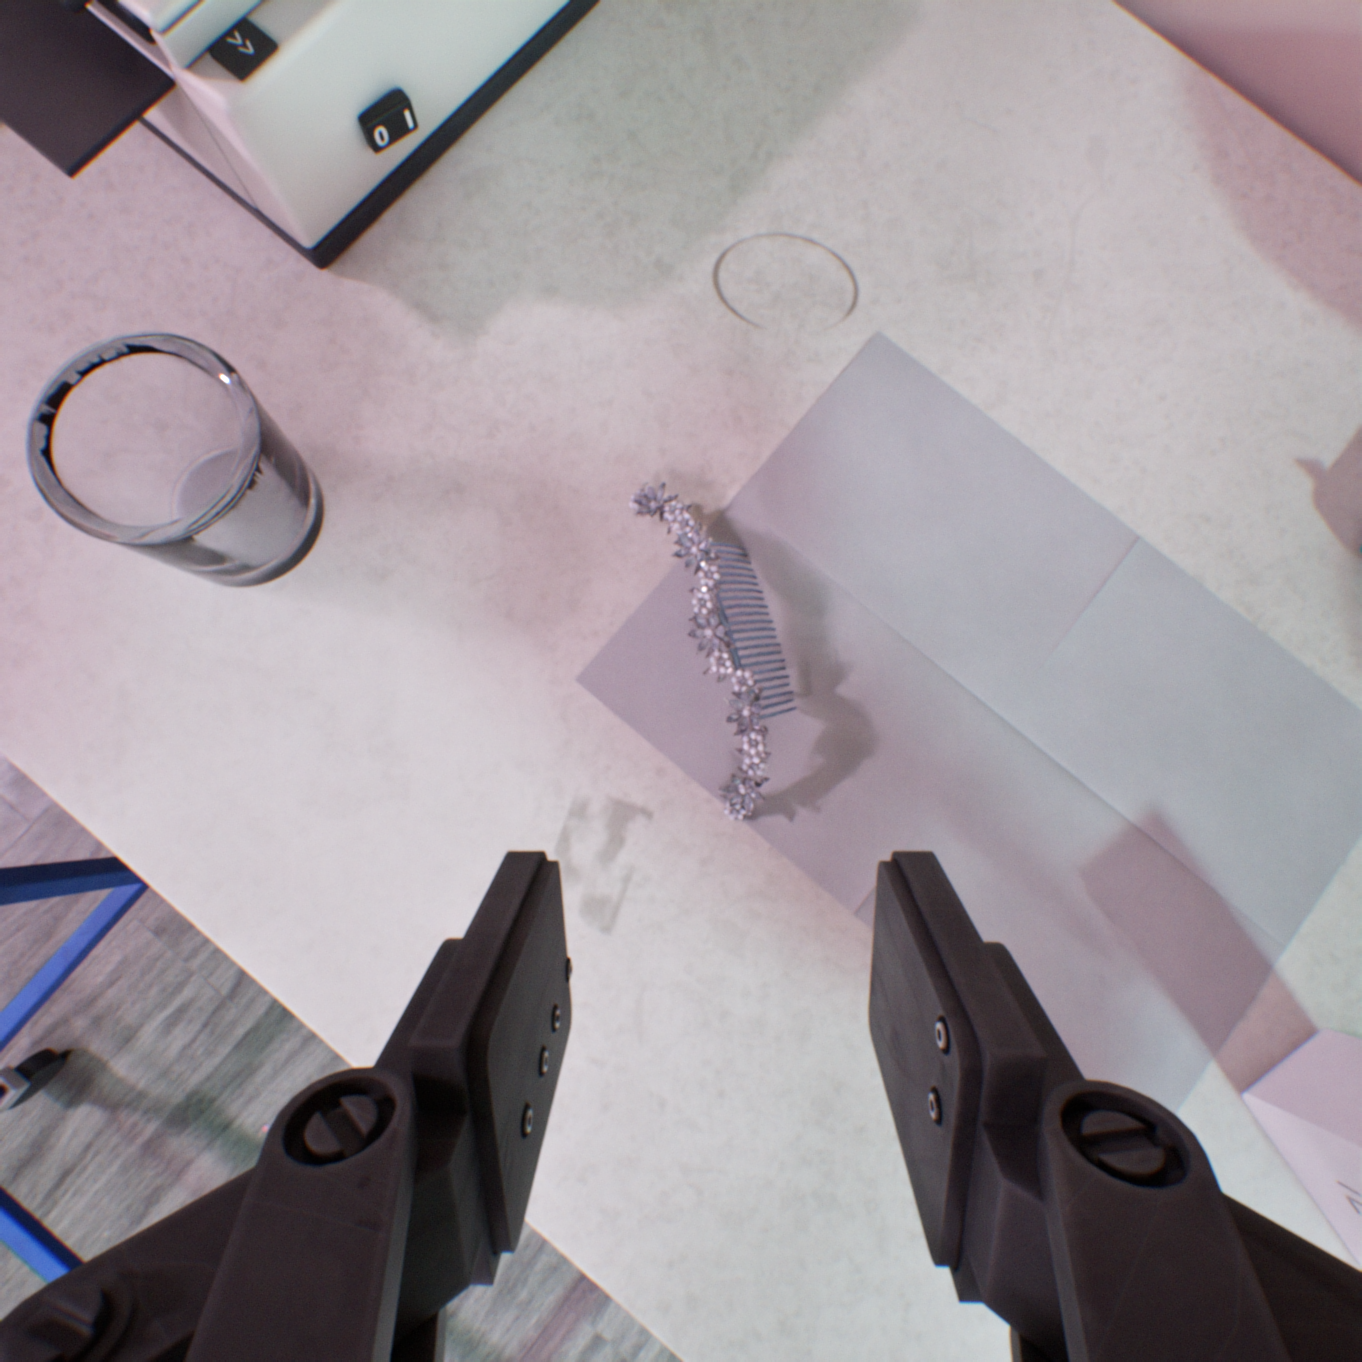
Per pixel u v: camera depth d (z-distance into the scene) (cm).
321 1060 99.7
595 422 33.0
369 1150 6.4
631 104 35.2
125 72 26.1
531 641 31.6
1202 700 32.5
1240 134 36.5
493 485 32.4
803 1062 29.8
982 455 33.6
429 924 29.9
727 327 33.9
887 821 31.2
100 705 30.4
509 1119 8.1
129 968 100.2
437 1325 7.1
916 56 36.3
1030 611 32.7
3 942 99.9
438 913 29.9
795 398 33.6
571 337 33.5
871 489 33.1
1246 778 32.1
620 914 30.3
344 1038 29.2
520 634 31.6
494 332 33.4
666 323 33.8
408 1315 6.9
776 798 31.1
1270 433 34.4
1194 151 36.3
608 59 35.5
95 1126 97.4
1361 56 34.0
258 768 30.4
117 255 33.1
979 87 36.2
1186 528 33.6
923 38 36.4
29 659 30.6
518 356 33.3
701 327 33.9
